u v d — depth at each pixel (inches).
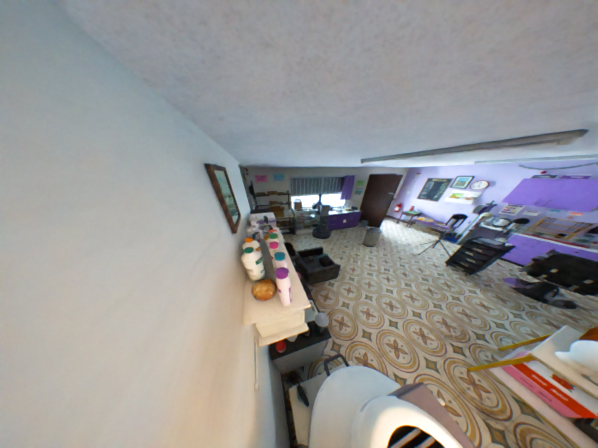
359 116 13.80
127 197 5.60
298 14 4.87
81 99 4.71
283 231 150.70
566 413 33.39
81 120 4.58
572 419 33.54
